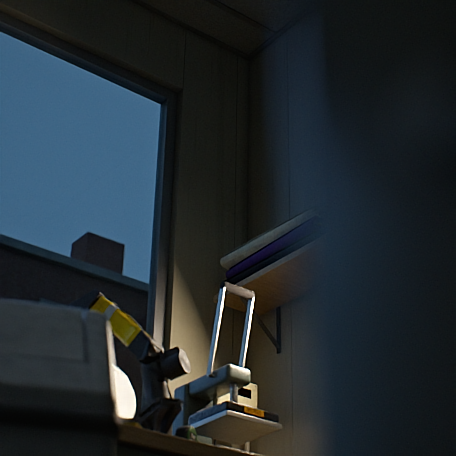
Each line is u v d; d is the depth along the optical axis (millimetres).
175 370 2429
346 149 189
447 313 154
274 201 3594
